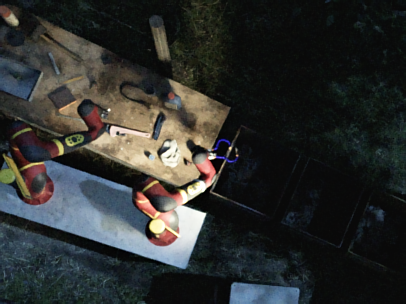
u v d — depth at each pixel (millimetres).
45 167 3520
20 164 3426
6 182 3194
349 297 5163
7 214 4454
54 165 3815
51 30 3841
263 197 4814
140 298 4682
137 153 3944
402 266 4762
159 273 4734
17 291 4442
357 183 4736
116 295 4634
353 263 5192
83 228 3841
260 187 4790
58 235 4544
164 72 4402
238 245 4922
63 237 4553
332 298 5120
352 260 5103
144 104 3964
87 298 4574
